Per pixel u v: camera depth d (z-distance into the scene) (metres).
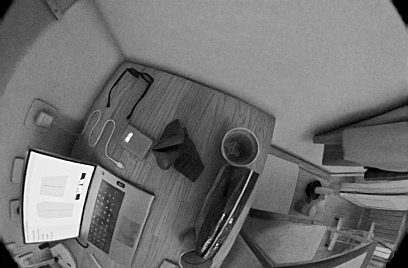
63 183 0.202
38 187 0.134
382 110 0.125
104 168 0.310
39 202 0.129
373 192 0.544
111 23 0.256
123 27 0.269
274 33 0.173
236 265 0.637
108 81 0.411
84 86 0.311
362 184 0.730
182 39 0.272
